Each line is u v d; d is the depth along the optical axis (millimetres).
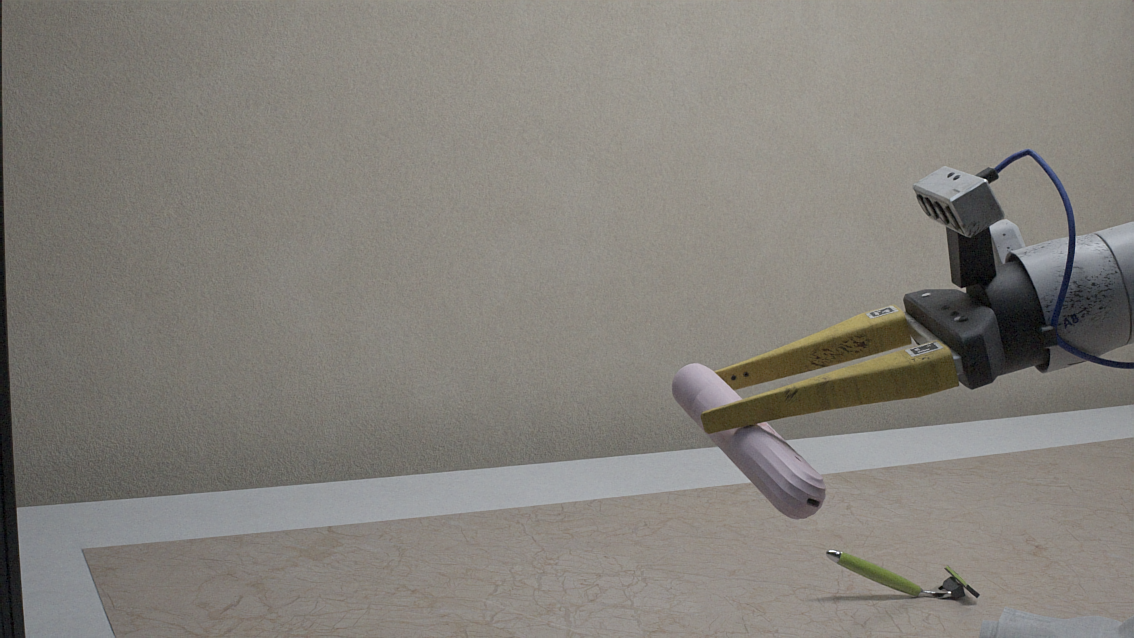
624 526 1329
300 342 1508
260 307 1485
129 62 1392
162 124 1415
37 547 1209
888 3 1713
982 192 796
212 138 1437
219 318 1471
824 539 1305
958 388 1849
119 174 1407
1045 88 1825
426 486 1440
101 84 1385
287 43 1450
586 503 1397
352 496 1398
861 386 798
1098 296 817
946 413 1848
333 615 1087
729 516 1367
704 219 1666
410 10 1493
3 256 798
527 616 1100
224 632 1043
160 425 1465
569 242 1606
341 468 1548
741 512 1381
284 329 1499
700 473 1518
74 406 1428
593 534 1303
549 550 1255
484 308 1581
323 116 1477
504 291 1586
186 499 1366
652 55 1606
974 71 1777
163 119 1415
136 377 1447
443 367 1574
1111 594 1169
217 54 1424
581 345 1633
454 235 1553
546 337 1615
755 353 1722
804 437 1769
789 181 1701
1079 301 817
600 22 1576
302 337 1508
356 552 1232
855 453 1615
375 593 1137
